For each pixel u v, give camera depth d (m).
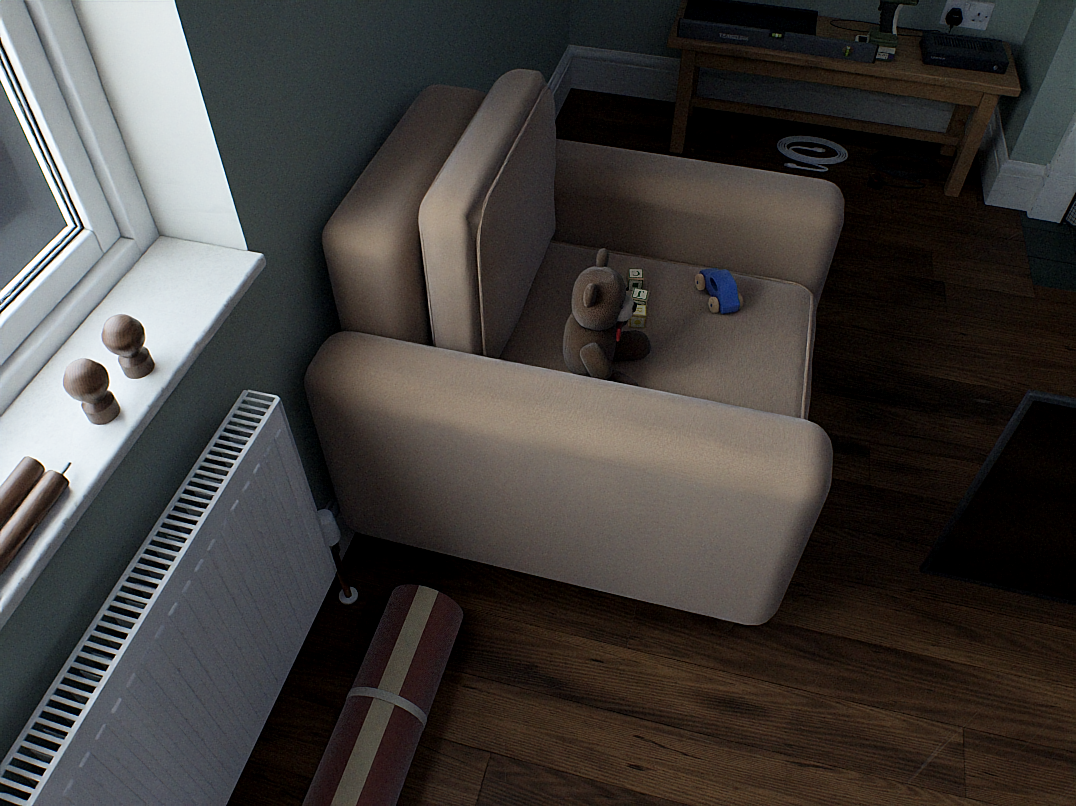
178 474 1.217
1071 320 2.384
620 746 1.601
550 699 1.662
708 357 1.653
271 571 1.358
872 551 1.883
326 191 1.494
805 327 1.732
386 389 1.404
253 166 1.250
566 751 1.595
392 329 1.501
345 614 1.782
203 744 1.241
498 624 1.768
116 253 1.229
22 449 1.023
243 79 1.178
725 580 1.502
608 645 1.737
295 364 1.510
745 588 1.504
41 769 1.034
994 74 2.519
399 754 1.479
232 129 1.178
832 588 1.822
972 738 1.604
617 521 1.458
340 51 1.438
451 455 1.446
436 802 1.532
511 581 1.835
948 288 2.472
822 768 1.571
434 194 1.340
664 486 1.355
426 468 1.494
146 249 1.282
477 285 1.421
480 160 1.386
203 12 1.061
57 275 1.140
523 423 1.363
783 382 1.623
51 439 1.034
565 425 1.353
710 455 1.313
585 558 1.569
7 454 1.018
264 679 1.399
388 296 1.444
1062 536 1.618
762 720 1.633
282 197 1.350
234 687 1.306
